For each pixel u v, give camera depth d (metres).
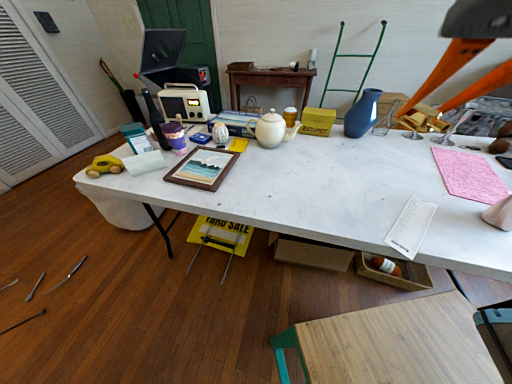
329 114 0.741
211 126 0.828
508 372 0.208
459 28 0.123
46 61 1.770
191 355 0.807
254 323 0.891
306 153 0.701
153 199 0.540
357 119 0.714
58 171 1.901
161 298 0.981
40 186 1.719
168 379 0.752
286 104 2.201
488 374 0.304
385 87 1.823
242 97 2.283
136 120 2.754
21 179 1.751
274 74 1.722
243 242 1.222
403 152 0.695
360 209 0.482
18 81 1.628
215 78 2.205
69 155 2.100
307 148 0.730
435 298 0.390
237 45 1.902
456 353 0.324
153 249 1.202
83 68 2.076
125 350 0.823
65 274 1.087
